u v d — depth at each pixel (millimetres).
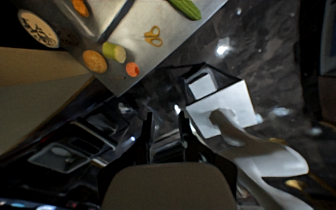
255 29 1196
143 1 441
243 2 1107
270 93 1543
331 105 1401
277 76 1422
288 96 1550
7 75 388
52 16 511
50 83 481
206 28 1211
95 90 1059
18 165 2698
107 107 1350
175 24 463
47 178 2462
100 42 534
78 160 1377
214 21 1179
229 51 1305
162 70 1497
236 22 1174
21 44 1557
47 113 840
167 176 83
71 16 485
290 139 1951
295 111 1662
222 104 681
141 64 565
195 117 762
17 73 405
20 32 1483
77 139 1079
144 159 100
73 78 562
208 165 91
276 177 2581
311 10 1134
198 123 791
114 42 525
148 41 495
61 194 2489
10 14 1404
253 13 1140
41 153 1233
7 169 2239
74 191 2652
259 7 1120
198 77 1281
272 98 1580
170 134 2228
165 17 455
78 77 587
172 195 75
